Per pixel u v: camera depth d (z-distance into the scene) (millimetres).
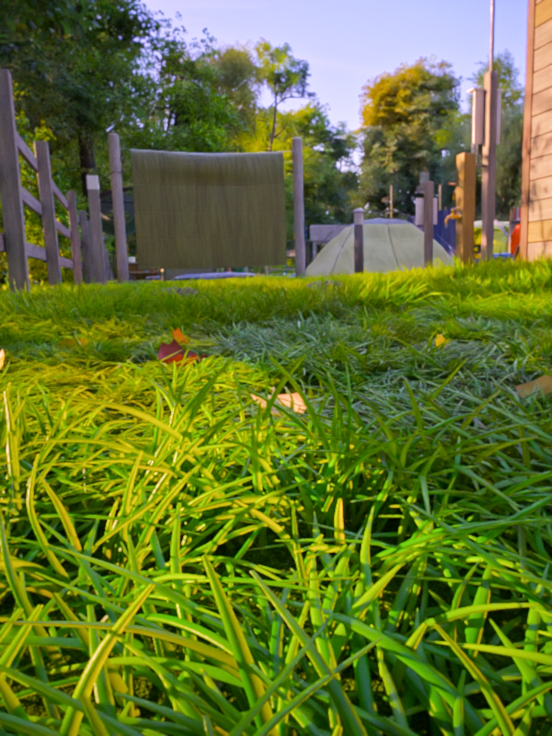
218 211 7733
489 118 5043
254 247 7914
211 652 148
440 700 158
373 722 146
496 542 226
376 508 258
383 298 1563
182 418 292
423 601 207
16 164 2966
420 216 5087
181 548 239
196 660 166
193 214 7667
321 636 170
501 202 37333
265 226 7909
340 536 233
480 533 233
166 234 7626
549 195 3853
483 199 5197
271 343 948
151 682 166
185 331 1184
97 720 105
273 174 7829
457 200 4446
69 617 170
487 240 5203
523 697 146
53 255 4649
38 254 4213
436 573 223
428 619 199
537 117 3910
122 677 168
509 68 42441
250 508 204
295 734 150
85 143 16964
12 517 300
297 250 8058
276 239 7969
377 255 8525
